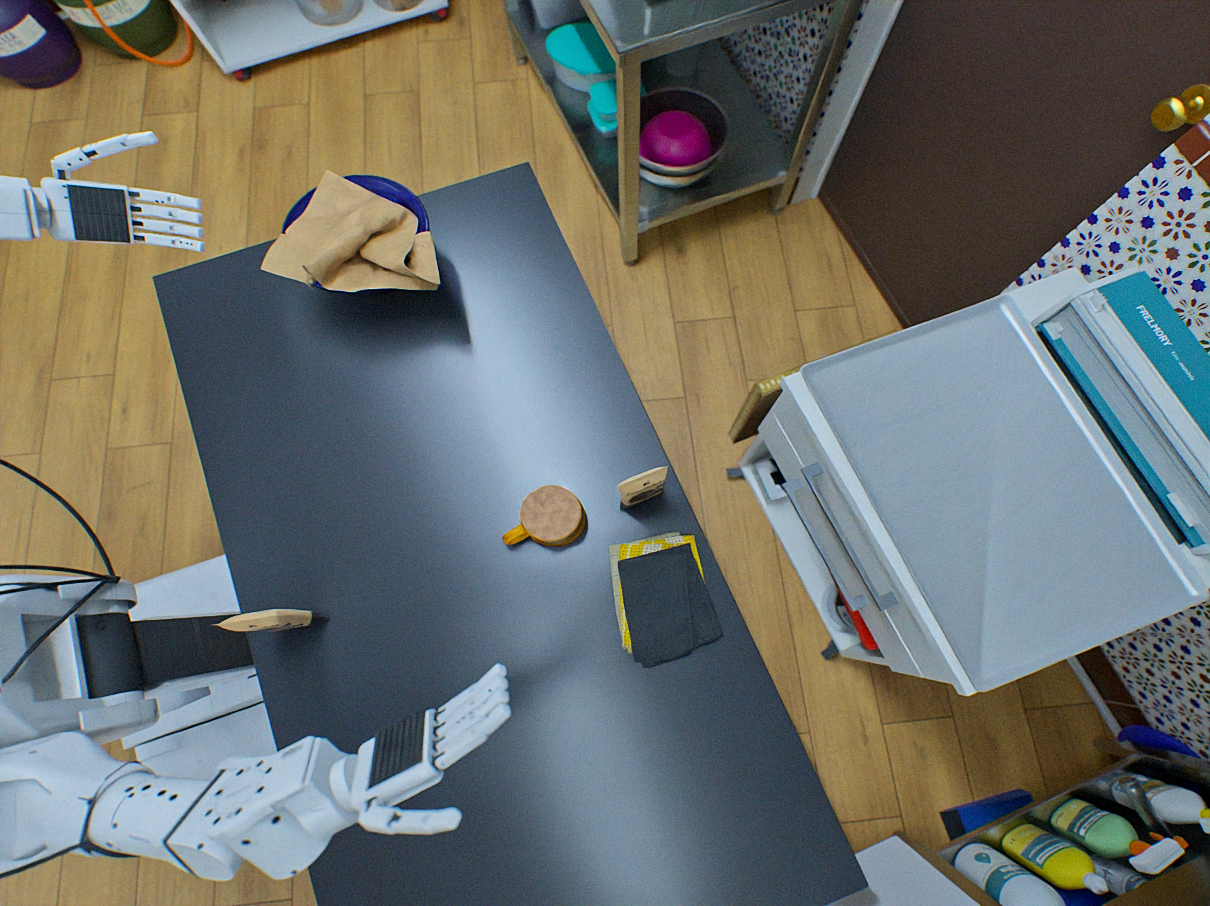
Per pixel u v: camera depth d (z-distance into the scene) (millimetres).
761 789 964
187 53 2293
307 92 2270
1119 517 1063
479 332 1168
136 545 1836
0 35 2056
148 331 2019
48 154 2200
